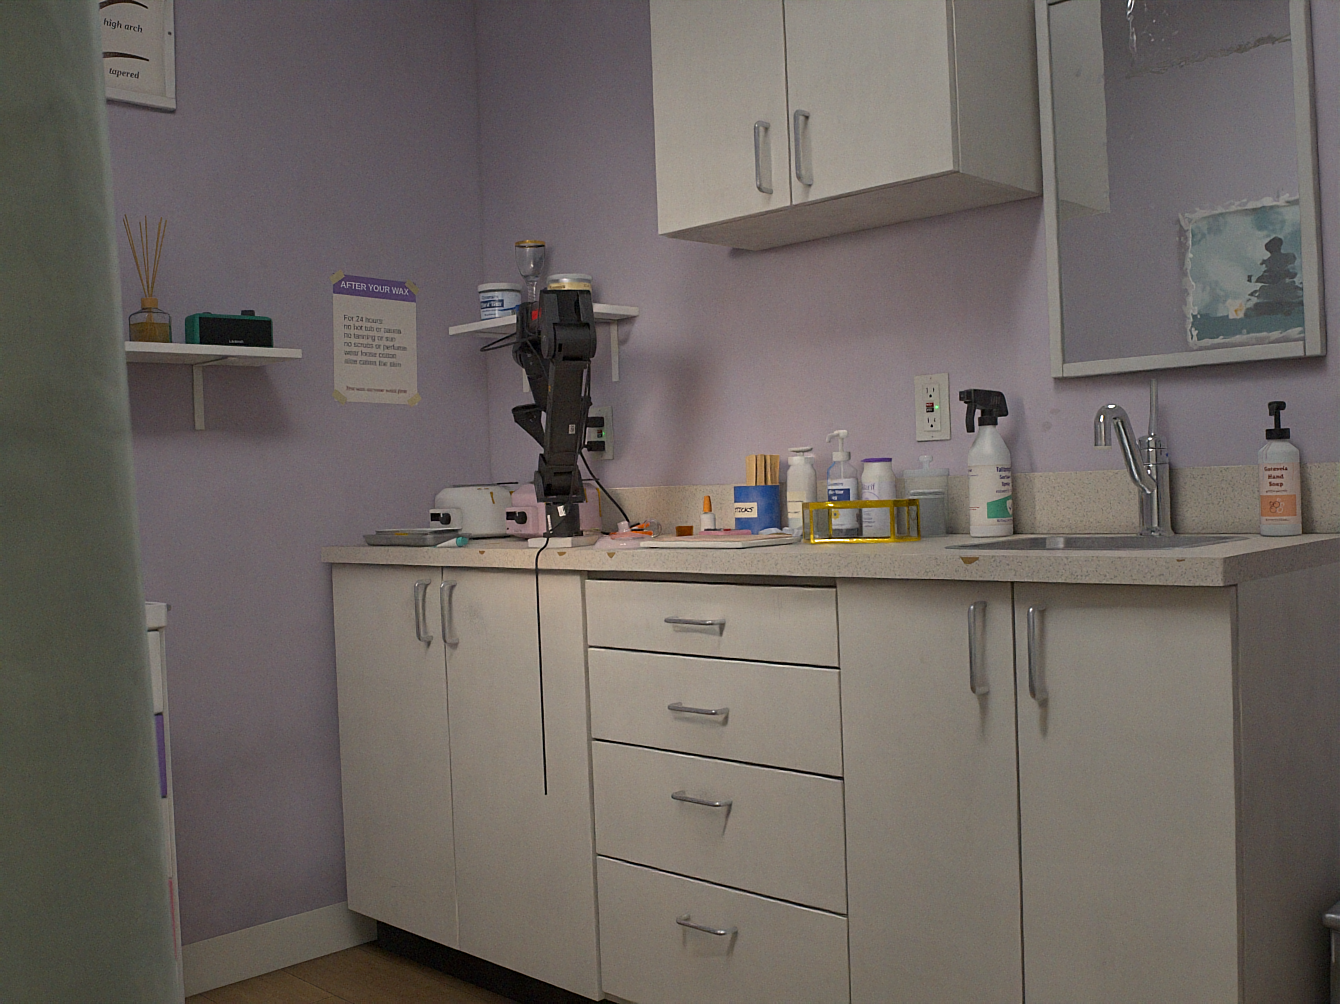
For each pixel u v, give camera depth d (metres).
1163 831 1.537
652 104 2.751
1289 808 1.594
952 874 1.744
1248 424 1.918
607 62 2.842
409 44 3.025
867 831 1.840
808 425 2.493
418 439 3.027
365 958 2.790
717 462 2.659
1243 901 1.493
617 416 2.859
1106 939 1.592
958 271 2.253
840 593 1.859
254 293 2.740
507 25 3.075
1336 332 1.826
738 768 2.012
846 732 1.860
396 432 2.985
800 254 2.492
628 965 2.201
